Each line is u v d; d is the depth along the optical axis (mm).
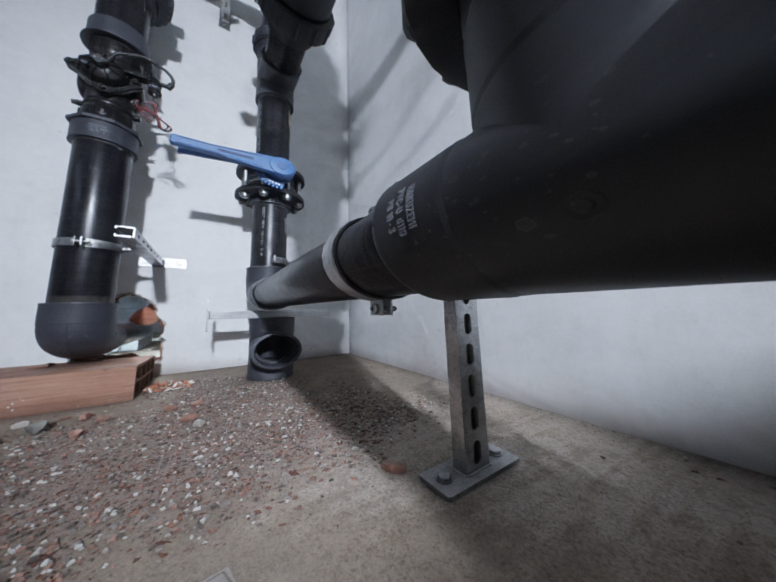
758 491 277
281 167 794
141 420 496
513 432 418
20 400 527
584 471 316
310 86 1322
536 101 90
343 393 632
